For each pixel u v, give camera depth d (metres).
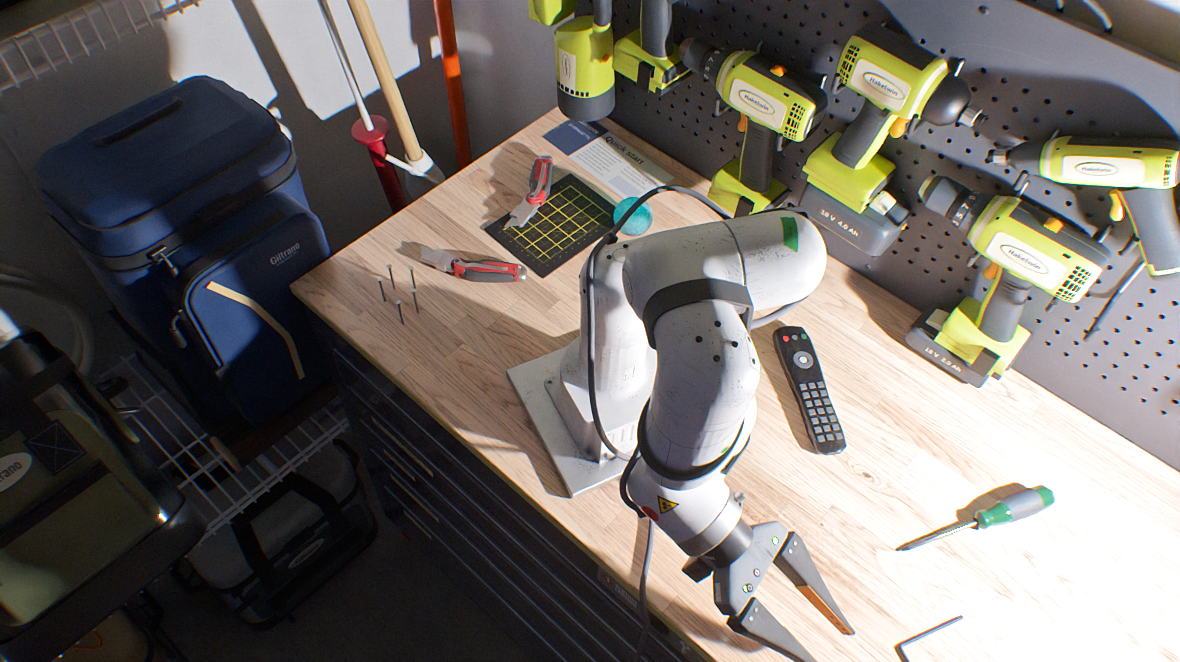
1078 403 1.117
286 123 1.496
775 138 1.205
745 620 0.812
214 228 1.118
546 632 1.436
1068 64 0.868
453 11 1.635
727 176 1.225
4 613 0.993
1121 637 0.941
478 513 1.267
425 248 1.230
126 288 1.106
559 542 1.063
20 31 0.710
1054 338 1.081
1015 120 0.943
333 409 2.104
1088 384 1.088
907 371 1.147
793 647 0.830
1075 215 0.962
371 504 1.957
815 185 1.098
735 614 0.811
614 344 0.915
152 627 1.551
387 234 1.258
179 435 1.744
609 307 0.865
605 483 1.022
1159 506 1.040
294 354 1.293
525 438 1.061
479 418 1.076
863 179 1.053
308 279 1.200
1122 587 0.976
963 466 1.063
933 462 1.065
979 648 0.927
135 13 1.182
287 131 1.508
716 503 0.806
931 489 1.042
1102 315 0.971
